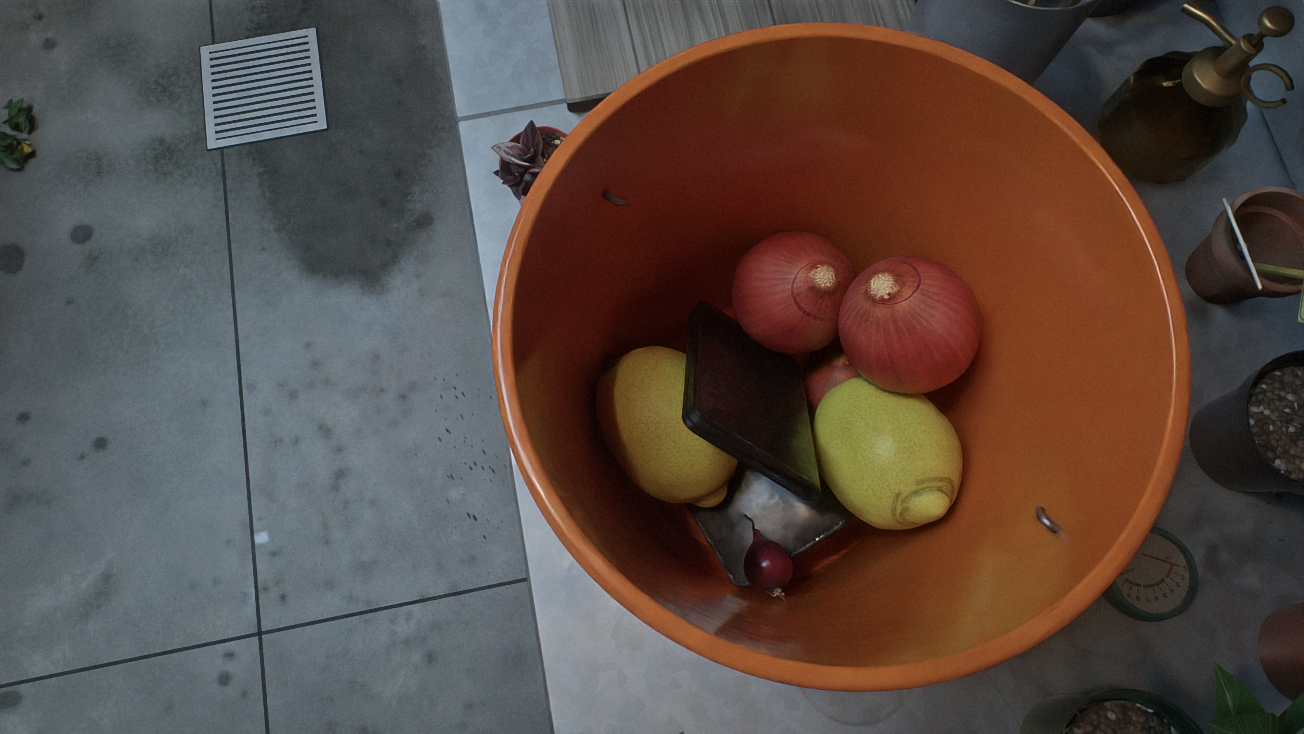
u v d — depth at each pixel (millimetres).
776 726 540
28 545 1413
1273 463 515
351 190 1576
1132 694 489
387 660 1367
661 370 444
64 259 1542
